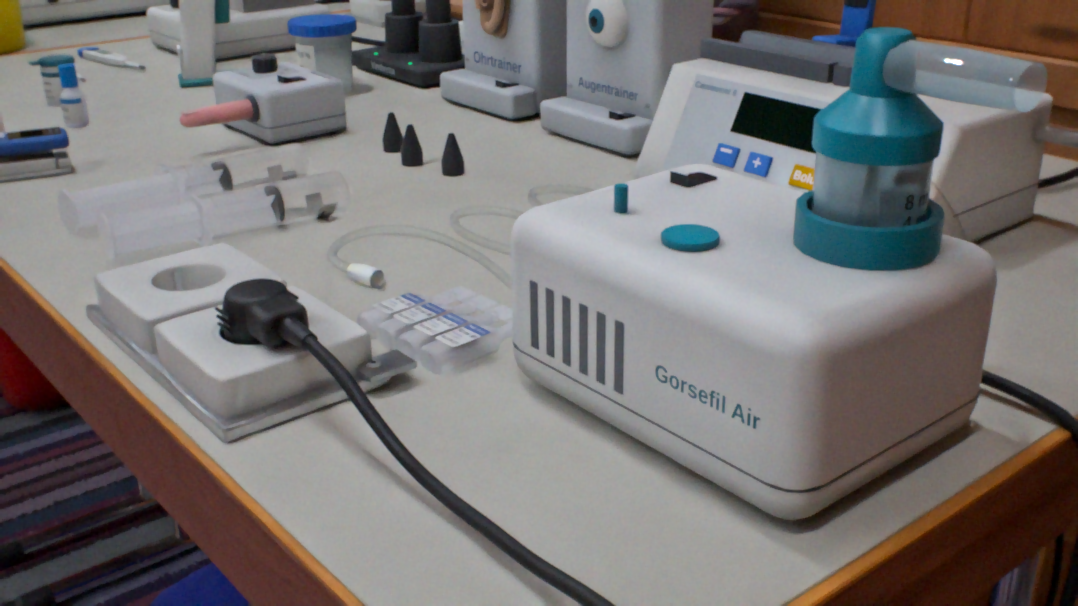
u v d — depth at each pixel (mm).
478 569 435
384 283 699
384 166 928
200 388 541
